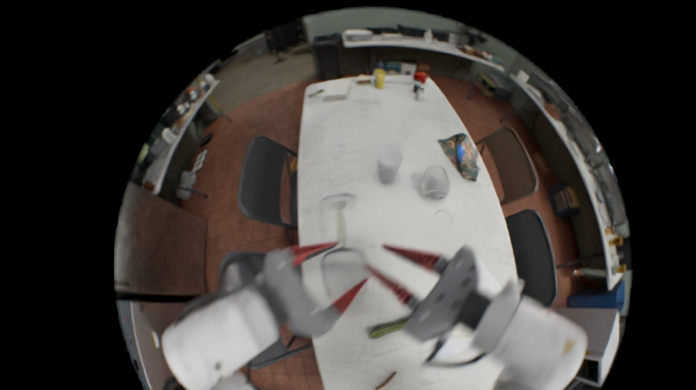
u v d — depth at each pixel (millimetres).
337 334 553
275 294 205
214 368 114
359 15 618
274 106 1544
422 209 600
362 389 531
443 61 1379
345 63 1446
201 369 102
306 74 1647
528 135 1553
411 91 685
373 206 599
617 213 477
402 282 572
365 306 563
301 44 1948
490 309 158
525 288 689
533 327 125
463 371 538
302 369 1230
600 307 761
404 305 236
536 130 1447
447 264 243
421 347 549
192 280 1086
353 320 558
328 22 674
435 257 255
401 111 659
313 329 223
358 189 606
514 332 135
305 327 219
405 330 214
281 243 1337
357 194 604
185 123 724
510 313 145
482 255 584
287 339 1255
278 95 1579
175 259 897
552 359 100
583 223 1202
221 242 1337
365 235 588
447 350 545
